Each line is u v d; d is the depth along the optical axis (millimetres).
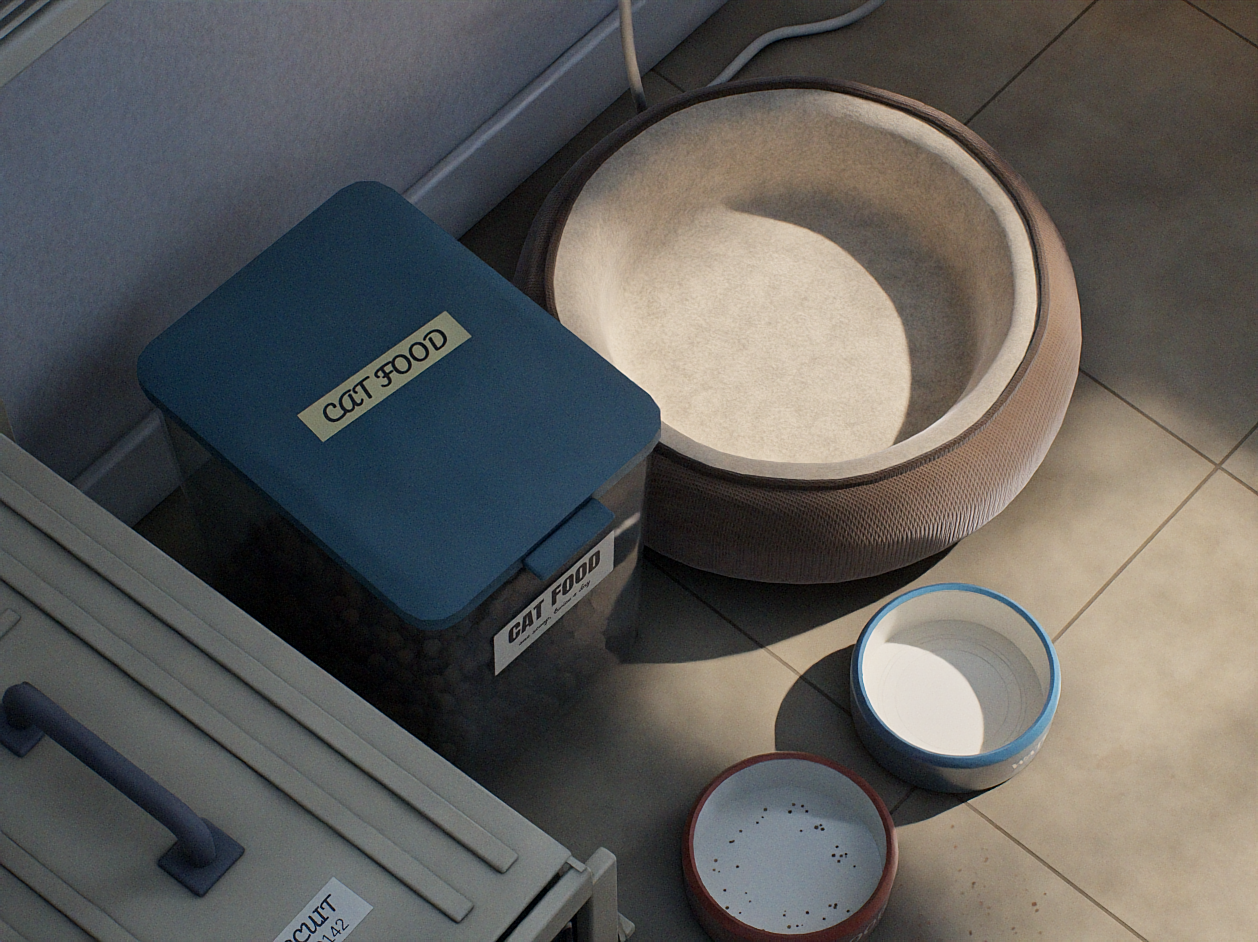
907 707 2095
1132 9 2398
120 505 2139
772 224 2244
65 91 1831
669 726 2097
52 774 1763
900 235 2242
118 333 2032
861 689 2056
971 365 2183
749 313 2202
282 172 2070
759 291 2211
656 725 2097
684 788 2074
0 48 1536
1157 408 2221
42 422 2024
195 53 1911
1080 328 2157
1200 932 2024
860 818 2054
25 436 2019
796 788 2066
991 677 2106
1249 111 2350
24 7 1532
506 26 2185
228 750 1768
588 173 2177
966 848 2053
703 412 2164
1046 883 2041
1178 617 2138
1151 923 2027
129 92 1881
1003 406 2085
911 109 2204
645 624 2135
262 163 2045
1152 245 2290
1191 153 2331
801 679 2114
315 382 1905
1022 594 2147
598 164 2181
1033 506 2181
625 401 1898
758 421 2160
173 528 2172
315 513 1861
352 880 1731
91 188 1910
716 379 2176
